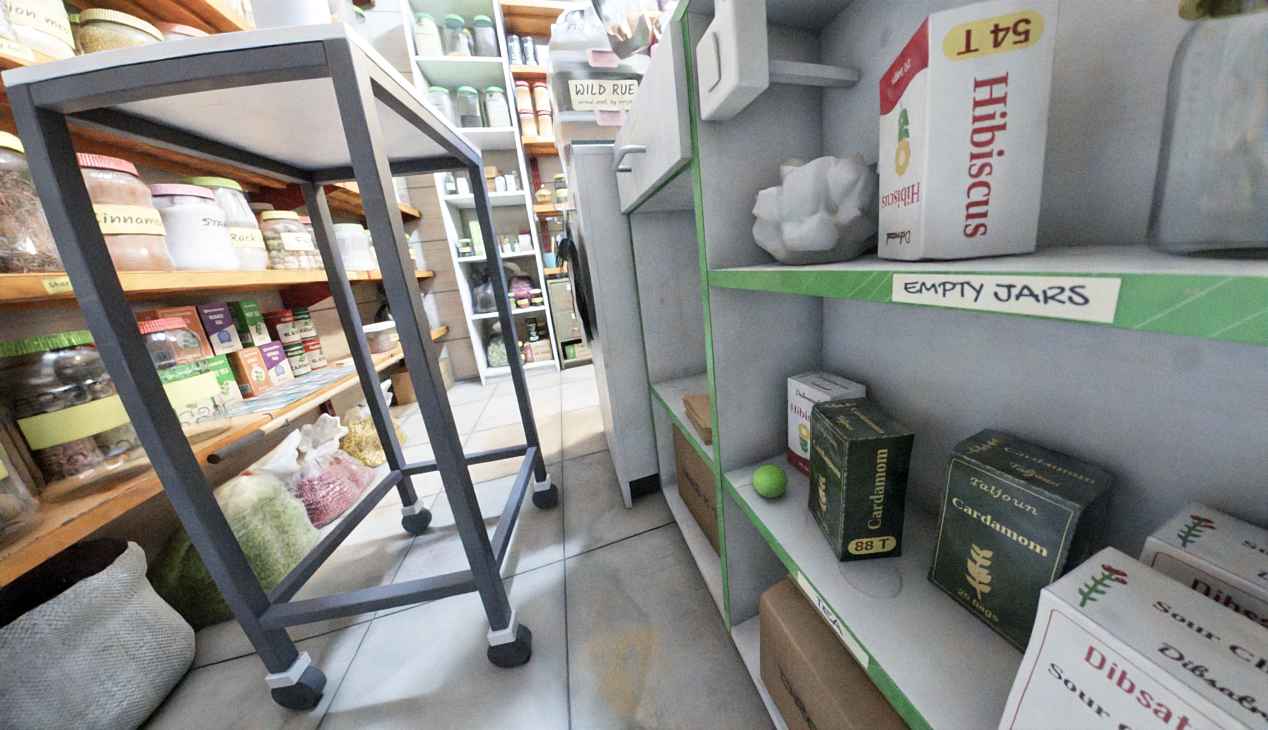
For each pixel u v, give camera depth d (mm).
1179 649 102
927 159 166
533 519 836
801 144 375
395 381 1744
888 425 268
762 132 357
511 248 2113
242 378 886
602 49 810
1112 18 166
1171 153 157
